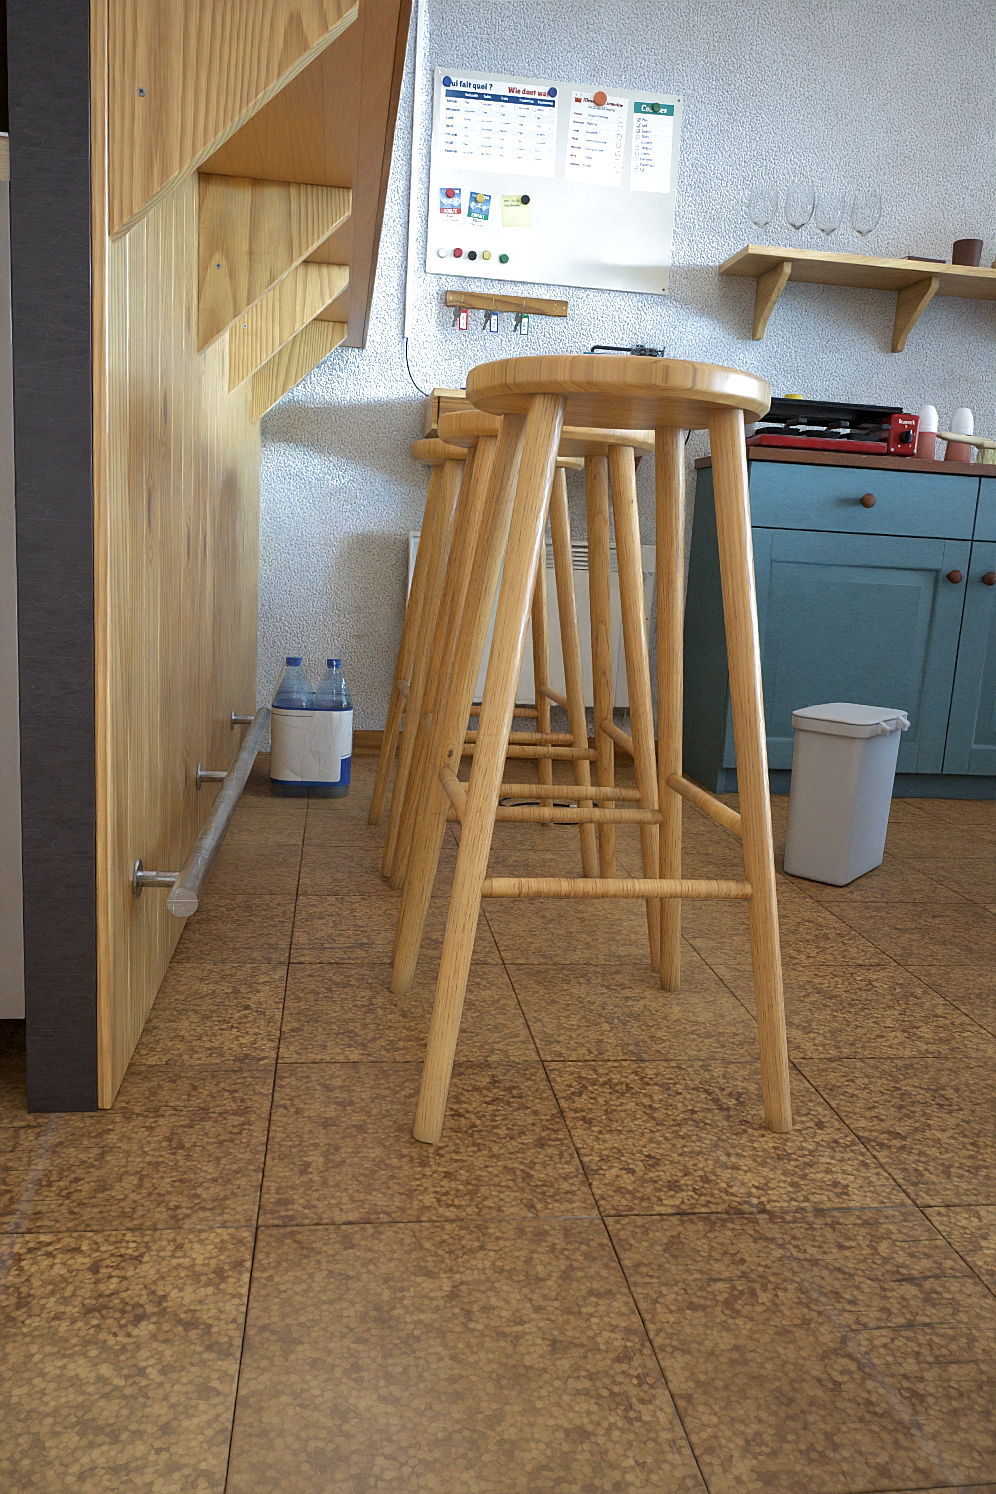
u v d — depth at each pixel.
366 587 2.968
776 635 2.725
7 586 1.005
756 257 2.760
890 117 2.927
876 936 1.781
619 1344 0.825
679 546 1.309
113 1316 0.823
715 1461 0.723
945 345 3.059
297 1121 1.113
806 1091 1.242
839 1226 0.990
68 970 1.078
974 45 2.922
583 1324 0.844
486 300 2.863
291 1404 0.750
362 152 1.417
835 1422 0.762
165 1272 0.876
